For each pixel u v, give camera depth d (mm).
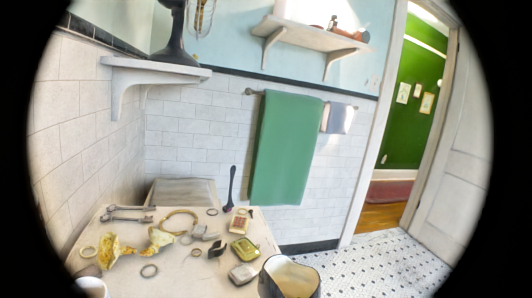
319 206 1415
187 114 1022
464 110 1442
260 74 1061
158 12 869
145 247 366
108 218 410
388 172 3387
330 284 1222
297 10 1038
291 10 1030
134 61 477
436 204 1616
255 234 462
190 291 297
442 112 1657
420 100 3228
